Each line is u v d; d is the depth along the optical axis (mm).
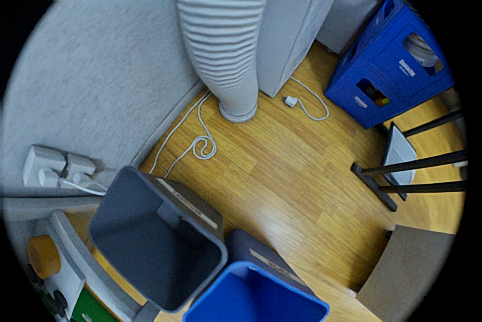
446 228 474
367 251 512
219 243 248
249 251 323
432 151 593
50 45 112
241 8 151
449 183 194
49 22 85
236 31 183
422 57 200
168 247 432
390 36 233
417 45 191
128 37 241
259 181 583
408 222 522
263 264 288
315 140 609
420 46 183
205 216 363
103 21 169
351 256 513
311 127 620
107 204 276
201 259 384
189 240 541
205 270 278
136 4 195
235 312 322
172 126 626
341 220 547
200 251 488
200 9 150
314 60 691
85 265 214
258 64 495
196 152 605
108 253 251
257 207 565
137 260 299
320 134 614
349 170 584
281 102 641
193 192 561
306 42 426
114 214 317
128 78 318
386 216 538
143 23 244
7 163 113
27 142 151
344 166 588
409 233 374
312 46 712
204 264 319
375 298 329
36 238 165
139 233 393
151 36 287
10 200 121
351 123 624
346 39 545
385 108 441
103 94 281
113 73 271
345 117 629
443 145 601
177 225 551
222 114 618
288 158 597
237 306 351
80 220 402
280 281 233
